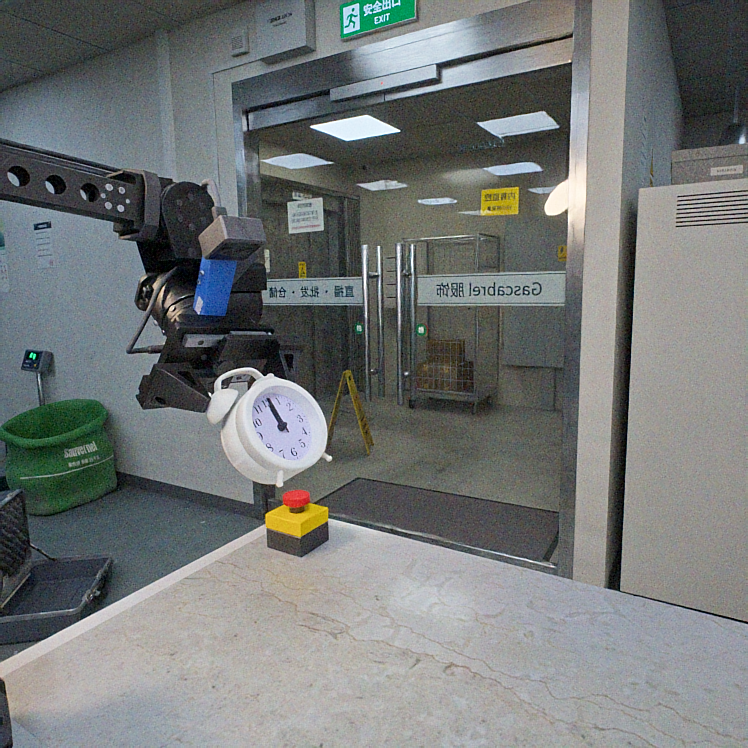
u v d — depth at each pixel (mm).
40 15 2732
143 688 556
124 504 3300
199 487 3267
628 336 2335
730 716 506
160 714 521
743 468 1901
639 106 2213
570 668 573
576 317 2058
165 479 3418
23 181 478
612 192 1947
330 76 2449
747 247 1812
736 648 599
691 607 2043
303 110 2589
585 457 2115
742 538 1930
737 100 3893
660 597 2093
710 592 2004
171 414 3307
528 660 586
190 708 528
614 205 1949
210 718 515
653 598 2106
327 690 548
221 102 2791
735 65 3544
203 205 548
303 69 2514
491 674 566
